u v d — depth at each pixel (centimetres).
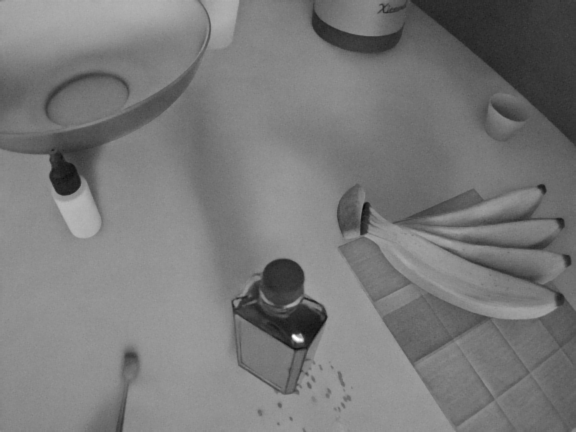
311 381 32.3
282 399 31.2
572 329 36.3
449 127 52.4
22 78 46.5
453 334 35.3
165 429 28.8
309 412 30.8
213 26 54.2
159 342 32.9
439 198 45.1
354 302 36.9
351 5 54.8
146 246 38.1
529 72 64.3
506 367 33.7
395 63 59.7
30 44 48.3
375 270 38.6
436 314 36.4
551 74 60.8
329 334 34.9
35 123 43.4
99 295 34.6
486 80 60.0
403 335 34.9
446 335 35.2
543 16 58.5
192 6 47.8
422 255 35.7
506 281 32.9
